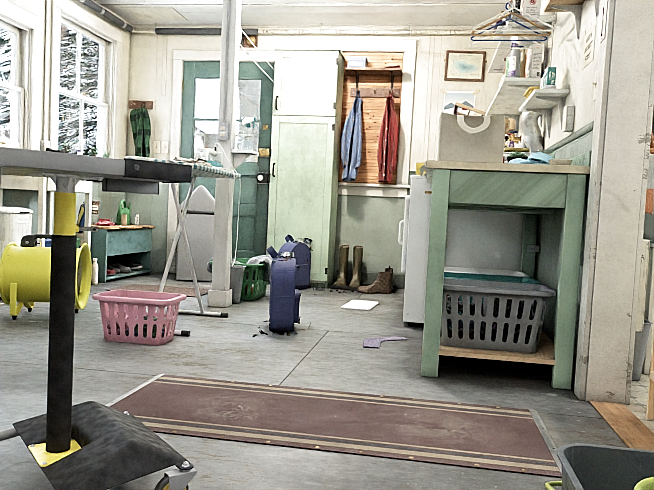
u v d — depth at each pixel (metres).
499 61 4.654
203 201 5.593
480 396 2.427
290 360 2.857
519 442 1.931
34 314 3.677
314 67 5.520
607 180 2.386
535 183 2.586
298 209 5.604
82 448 1.406
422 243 3.826
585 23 2.824
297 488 1.543
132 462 1.354
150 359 2.749
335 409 2.162
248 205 6.129
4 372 2.437
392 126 5.712
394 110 5.737
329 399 2.275
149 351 2.897
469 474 1.680
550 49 3.655
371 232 5.944
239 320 3.808
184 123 6.193
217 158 4.055
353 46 5.867
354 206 5.959
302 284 5.401
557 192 2.574
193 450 1.750
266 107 6.053
